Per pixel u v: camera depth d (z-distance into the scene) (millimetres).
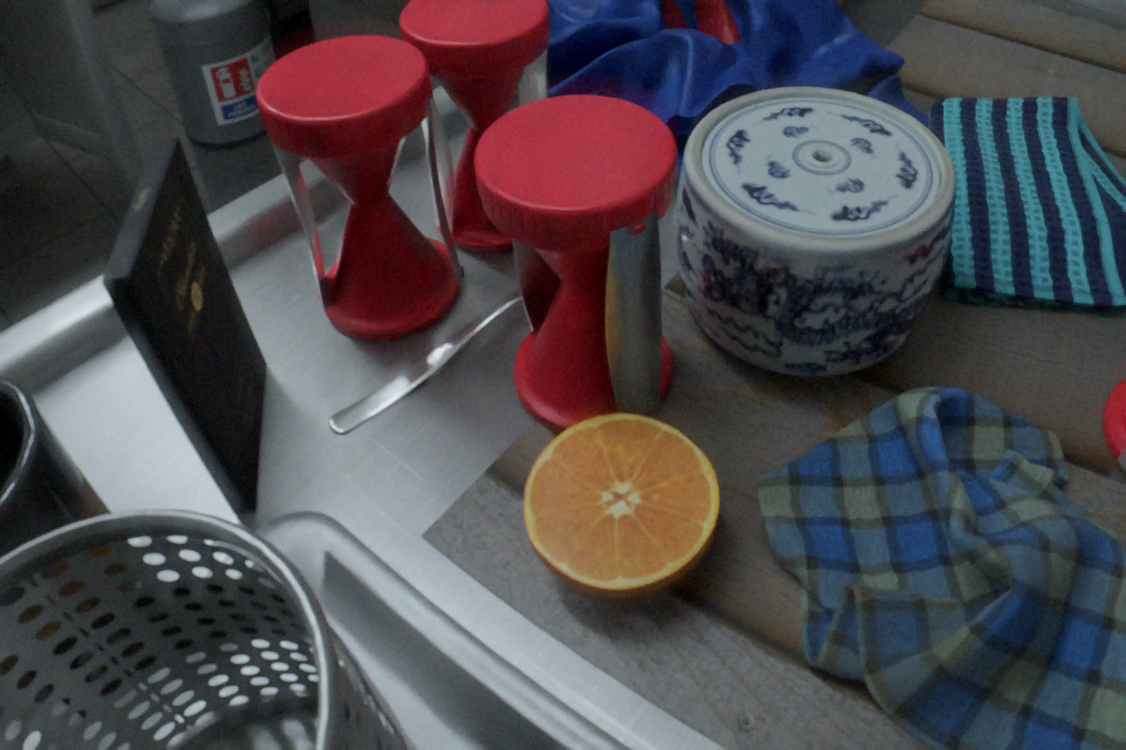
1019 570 224
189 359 226
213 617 162
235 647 203
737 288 320
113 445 262
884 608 240
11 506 166
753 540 272
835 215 323
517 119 294
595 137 288
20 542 168
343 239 344
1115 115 590
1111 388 349
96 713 143
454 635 212
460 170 408
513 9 381
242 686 179
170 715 164
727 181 338
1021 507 269
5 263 1302
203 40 1188
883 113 401
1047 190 465
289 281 363
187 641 162
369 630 215
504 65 360
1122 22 761
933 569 263
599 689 217
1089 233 432
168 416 280
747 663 229
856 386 346
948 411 310
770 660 230
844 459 302
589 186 262
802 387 343
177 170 250
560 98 311
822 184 340
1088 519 282
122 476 251
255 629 170
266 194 390
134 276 198
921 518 282
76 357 291
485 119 392
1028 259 415
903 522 281
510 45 357
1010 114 540
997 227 432
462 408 313
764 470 302
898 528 278
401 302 346
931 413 293
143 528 141
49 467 186
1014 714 212
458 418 308
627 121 300
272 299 350
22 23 1289
